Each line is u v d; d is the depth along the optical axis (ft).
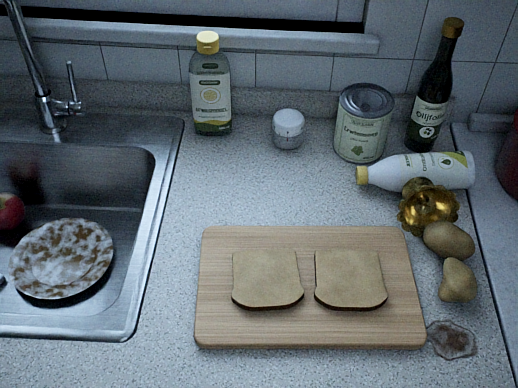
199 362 2.708
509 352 2.770
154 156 3.636
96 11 3.630
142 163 3.772
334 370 2.688
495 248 3.173
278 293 2.855
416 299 2.892
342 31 3.510
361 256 3.014
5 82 3.873
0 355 2.732
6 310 3.528
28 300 3.575
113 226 3.974
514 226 3.280
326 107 3.848
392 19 3.408
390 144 3.745
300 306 2.856
